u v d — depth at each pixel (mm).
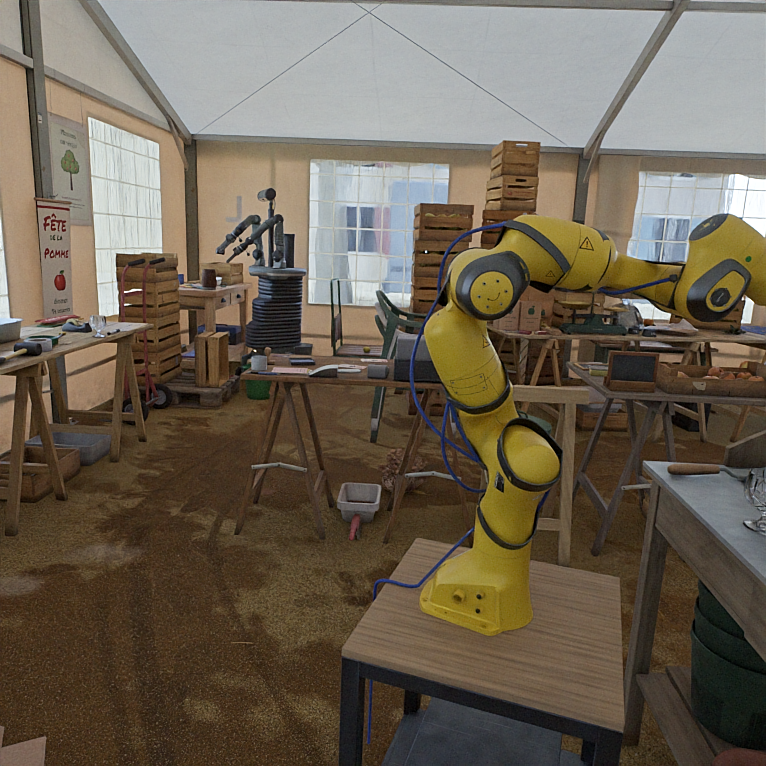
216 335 4977
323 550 2719
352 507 2954
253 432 4324
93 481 3364
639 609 1634
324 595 2375
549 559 2724
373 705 1822
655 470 1534
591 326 4292
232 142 6291
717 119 5460
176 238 6250
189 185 6350
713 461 4120
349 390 5661
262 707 1796
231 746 1655
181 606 2267
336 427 4521
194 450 3913
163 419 4539
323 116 5765
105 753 1616
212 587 2398
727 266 1033
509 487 1088
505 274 972
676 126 5617
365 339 6656
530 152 5294
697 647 1467
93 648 2020
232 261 6553
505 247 1031
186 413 4716
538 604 1272
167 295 4966
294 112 5720
